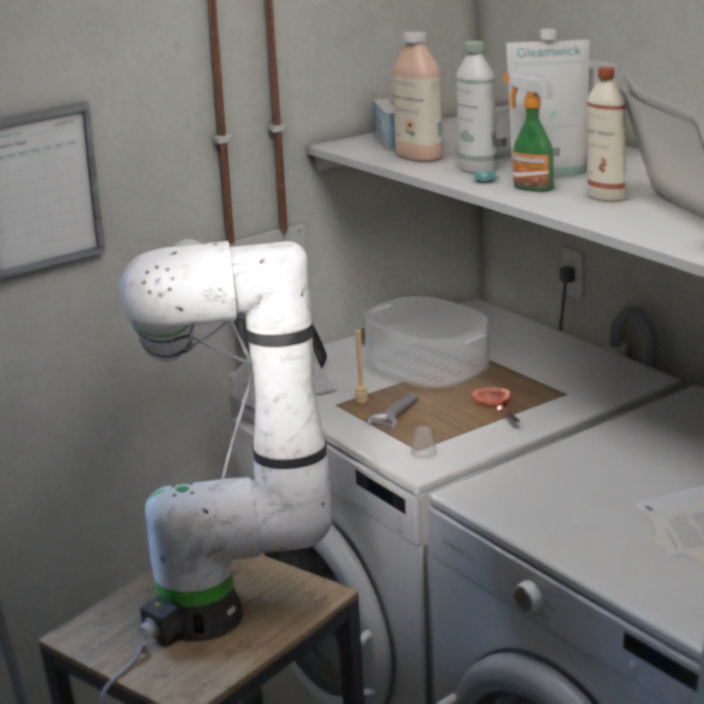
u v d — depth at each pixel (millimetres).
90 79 2537
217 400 2949
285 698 3047
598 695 2010
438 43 3023
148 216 2708
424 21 2980
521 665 2117
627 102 2285
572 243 3005
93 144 2563
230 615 2141
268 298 1966
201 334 2873
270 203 2879
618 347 2892
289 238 2930
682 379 2814
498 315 3076
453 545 2246
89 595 2892
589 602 1968
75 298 2662
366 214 3045
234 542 2069
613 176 2326
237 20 2693
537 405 2589
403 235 3129
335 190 2973
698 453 2353
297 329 1994
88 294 2678
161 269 1928
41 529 2769
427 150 2671
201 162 2746
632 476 2287
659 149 2240
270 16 2711
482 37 3072
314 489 2076
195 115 2703
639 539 2082
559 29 2843
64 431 2736
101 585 2904
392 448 2447
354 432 2521
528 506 2210
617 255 2888
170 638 2094
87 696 2968
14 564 2752
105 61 2544
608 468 2322
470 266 3287
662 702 1880
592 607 1961
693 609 1879
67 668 2106
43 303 2621
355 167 2745
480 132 2538
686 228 2178
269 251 1971
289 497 2066
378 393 2683
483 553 2175
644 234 2155
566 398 2616
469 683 2241
